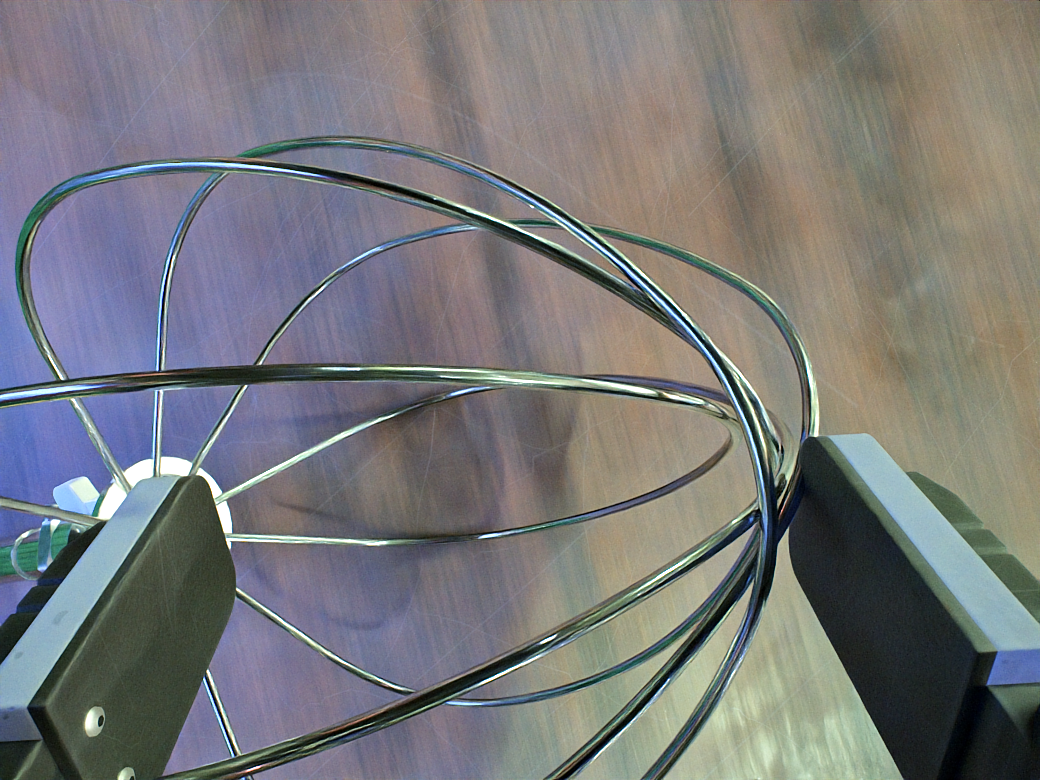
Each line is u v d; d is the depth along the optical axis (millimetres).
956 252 202
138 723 75
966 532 79
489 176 108
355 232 212
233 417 212
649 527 204
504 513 207
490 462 207
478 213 95
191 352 214
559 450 206
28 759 61
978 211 202
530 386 85
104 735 69
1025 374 199
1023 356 200
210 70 217
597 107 209
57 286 217
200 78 217
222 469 212
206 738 209
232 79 216
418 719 206
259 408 212
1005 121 202
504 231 95
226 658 210
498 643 205
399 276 211
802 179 205
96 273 217
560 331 208
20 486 215
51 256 218
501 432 207
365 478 209
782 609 201
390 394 210
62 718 63
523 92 211
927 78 204
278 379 78
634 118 209
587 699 203
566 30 211
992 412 200
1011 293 200
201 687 210
